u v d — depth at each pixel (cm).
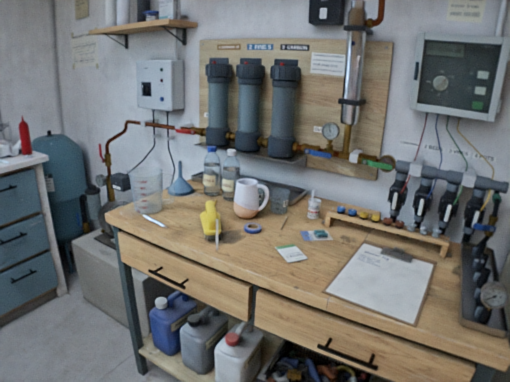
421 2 96.3
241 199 111.3
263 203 113.7
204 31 143.8
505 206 99.4
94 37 184.6
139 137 186.0
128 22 153.8
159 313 130.0
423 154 110.5
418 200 102.5
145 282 151.0
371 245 98.3
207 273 96.5
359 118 117.9
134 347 138.6
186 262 100.3
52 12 200.2
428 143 108.5
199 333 121.7
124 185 166.8
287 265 88.8
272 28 126.9
